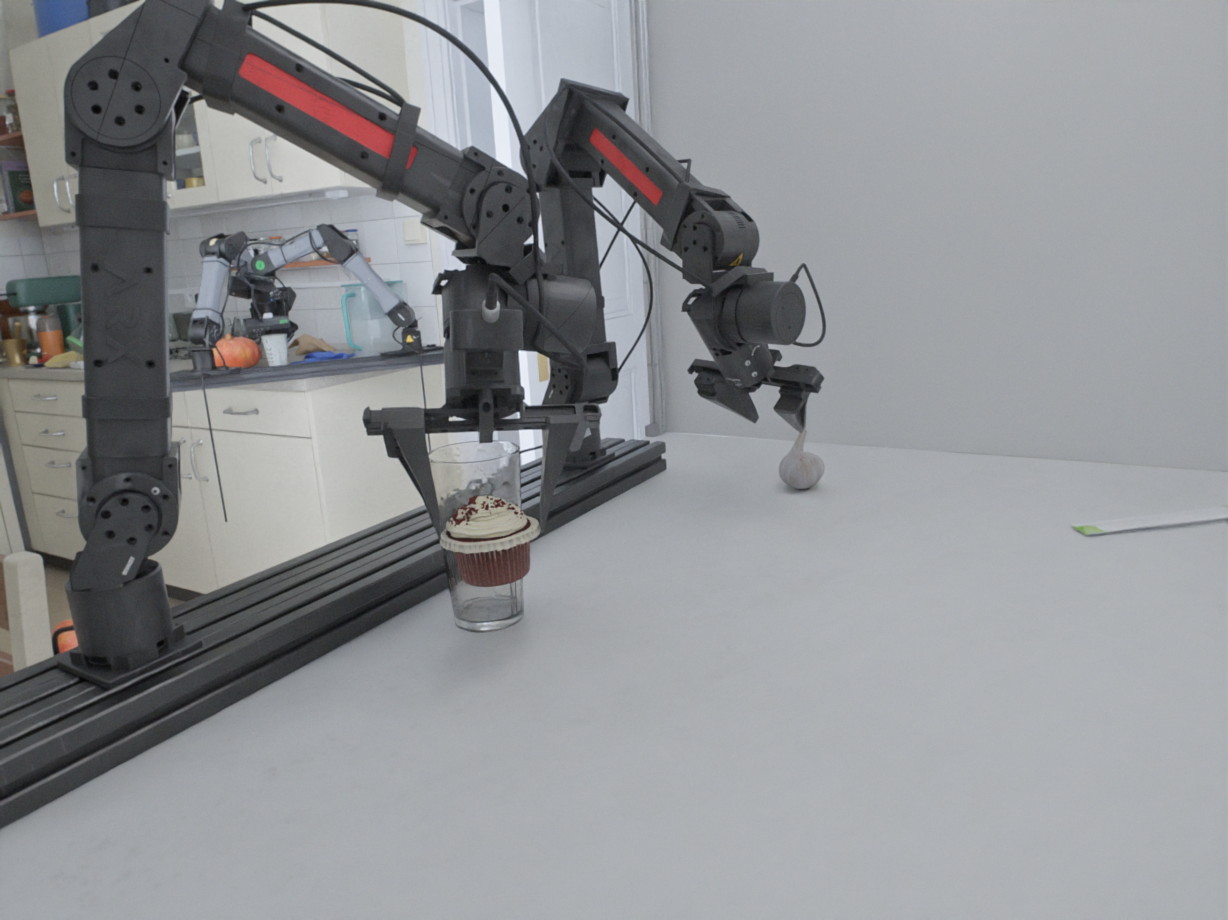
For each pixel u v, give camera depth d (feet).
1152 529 2.733
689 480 3.641
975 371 3.723
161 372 1.803
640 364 8.070
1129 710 1.737
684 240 2.769
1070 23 3.243
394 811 1.561
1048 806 1.465
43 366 10.716
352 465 8.627
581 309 2.173
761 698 1.882
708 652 2.109
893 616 2.243
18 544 11.500
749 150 4.013
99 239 1.702
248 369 8.186
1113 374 3.448
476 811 1.550
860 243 3.851
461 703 1.932
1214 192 3.132
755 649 2.110
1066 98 3.310
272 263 8.270
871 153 3.736
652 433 4.491
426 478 1.926
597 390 3.369
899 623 2.201
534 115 6.245
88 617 1.818
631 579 2.600
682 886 1.338
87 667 1.864
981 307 3.651
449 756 1.728
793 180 3.940
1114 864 1.317
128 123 1.642
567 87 2.950
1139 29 3.134
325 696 1.994
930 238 3.693
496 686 2.001
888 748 1.668
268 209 10.483
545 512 1.964
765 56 3.873
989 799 1.495
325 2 1.613
